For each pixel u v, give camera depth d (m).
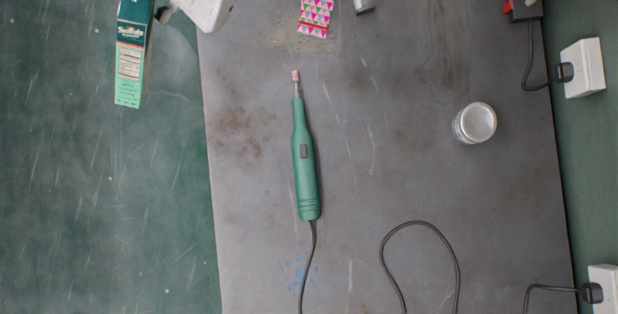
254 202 1.244
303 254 1.238
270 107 1.257
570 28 1.171
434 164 1.248
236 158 1.250
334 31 1.266
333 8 1.269
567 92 1.137
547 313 1.229
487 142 1.251
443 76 1.259
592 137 1.129
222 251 1.238
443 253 1.237
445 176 1.247
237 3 1.270
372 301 1.231
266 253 1.238
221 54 1.264
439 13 1.268
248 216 1.243
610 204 1.088
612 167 1.069
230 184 1.247
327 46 1.263
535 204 1.243
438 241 1.238
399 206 1.243
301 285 1.228
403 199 1.244
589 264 1.190
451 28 1.266
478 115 1.180
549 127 1.252
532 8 1.237
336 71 1.261
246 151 1.251
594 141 1.123
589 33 1.102
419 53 1.263
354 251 1.238
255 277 1.235
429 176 1.247
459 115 1.193
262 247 1.239
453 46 1.263
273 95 1.258
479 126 1.179
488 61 1.261
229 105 1.257
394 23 1.267
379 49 1.263
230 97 1.258
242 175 1.248
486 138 1.177
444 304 1.231
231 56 1.263
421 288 1.233
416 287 1.233
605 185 1.099
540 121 1.253
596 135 1.113
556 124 1.274
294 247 1.239
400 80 1.259
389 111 1.255
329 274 1.235
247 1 1.271
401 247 1.238
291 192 1.246
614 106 1.042
